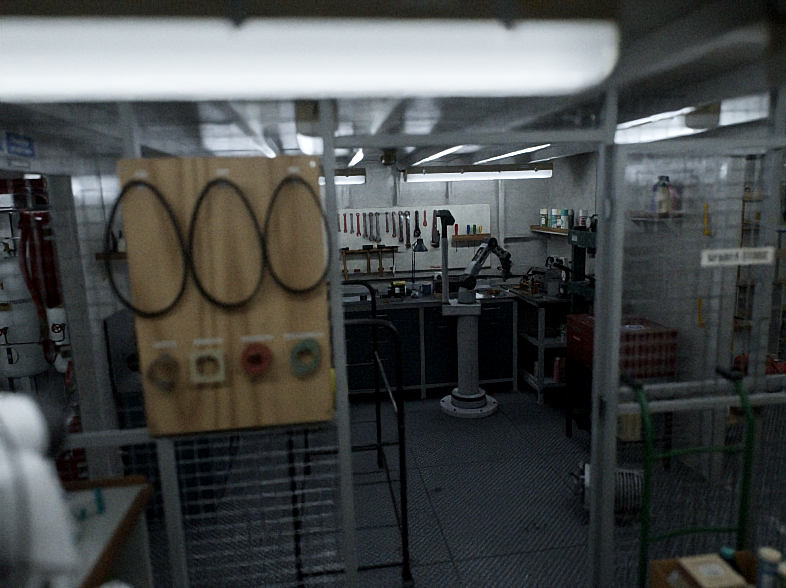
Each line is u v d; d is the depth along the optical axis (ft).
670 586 5.445
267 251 5.457
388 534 9.565
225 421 5.820
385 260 17.392
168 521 6.027
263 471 11.991
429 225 17.399
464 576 8.432
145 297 5.502
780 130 6.251
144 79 2.154
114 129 6.681
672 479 11.040
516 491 10.803
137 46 2.048
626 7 3.439
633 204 13.010
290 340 5.772
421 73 2.269
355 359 15.576
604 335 6.372
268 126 8.076
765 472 11.180
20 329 15.402
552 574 8.405
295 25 2.102
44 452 2.747
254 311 5.672
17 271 15.212
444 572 8.540
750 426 5.736
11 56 2.003
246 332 5.696
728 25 3.257
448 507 10.330
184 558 6.206
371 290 11.333
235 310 5.644
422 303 15.574
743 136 9.550
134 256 5.423
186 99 5.846
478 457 12.275
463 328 14.585
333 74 2.225
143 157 12.170
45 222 8.968
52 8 1.985
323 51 2.141
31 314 15.576
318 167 5.523
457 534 9.491
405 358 15.773
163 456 5.901
